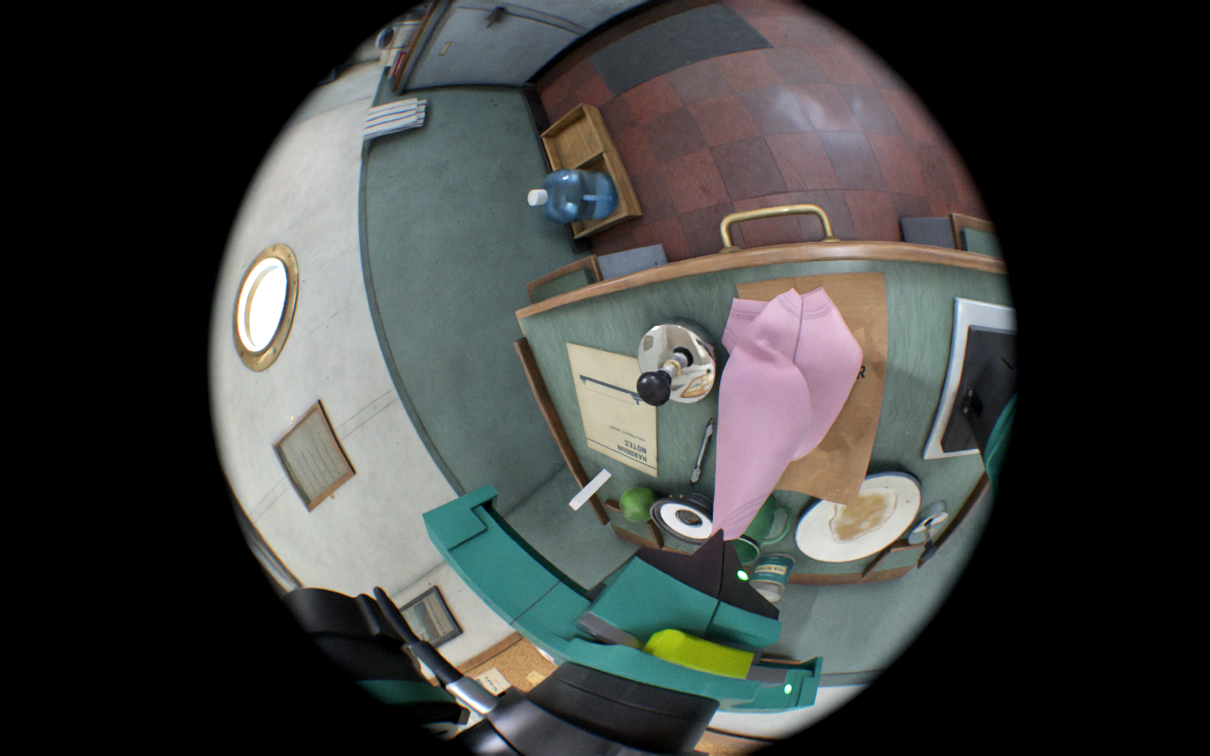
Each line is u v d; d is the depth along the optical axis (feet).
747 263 0.630
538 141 3.113
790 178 1.838
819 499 0.741
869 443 0.566
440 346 2.462
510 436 3.090
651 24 1.002
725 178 2.346
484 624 1.289
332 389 1.403
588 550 2.194
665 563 0.245
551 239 3.524
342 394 1.510
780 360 0.698
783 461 0.472
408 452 2.094
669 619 0.165
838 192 1.506
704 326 0.891
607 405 1.386
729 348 0.858
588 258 2.319
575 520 2.640
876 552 0.495
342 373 1.521
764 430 0.532
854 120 0.679
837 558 0.715
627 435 1.394
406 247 2.023
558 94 2.693
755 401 0.632
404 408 2.114
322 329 1.280
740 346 0.805
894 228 1.130
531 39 1.164
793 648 0.505
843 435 0.656
